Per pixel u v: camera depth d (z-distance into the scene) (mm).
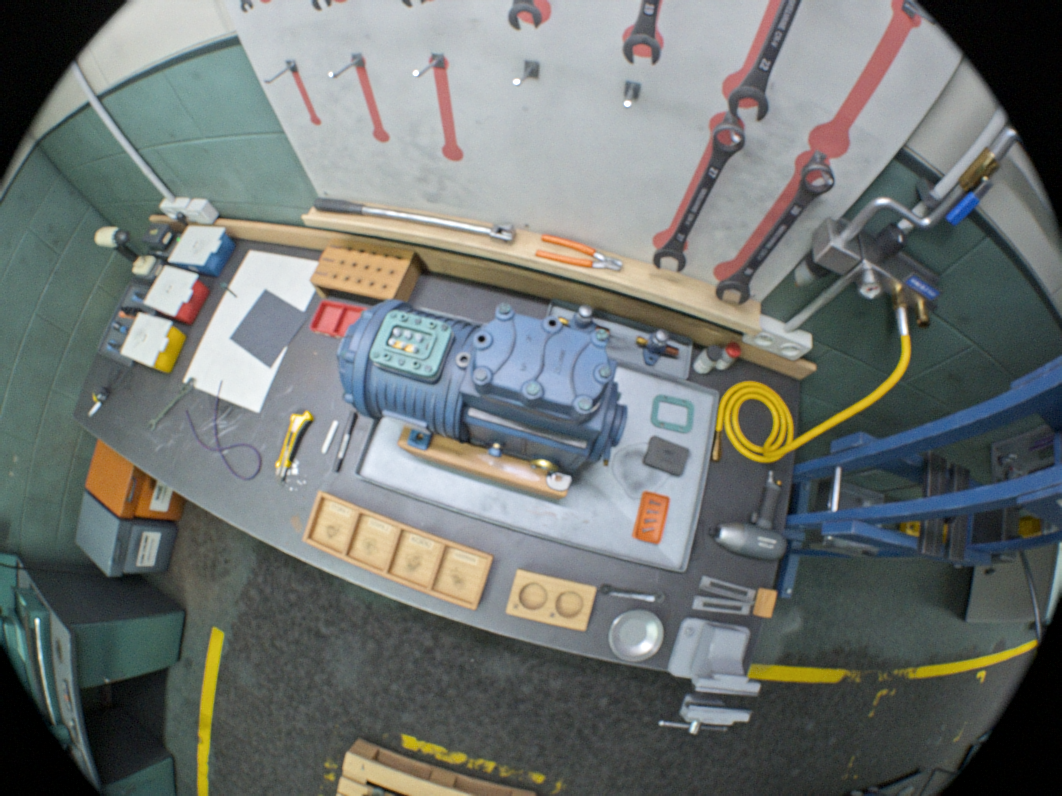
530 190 643
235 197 855
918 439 513
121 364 907
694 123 427
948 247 394
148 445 842
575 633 754
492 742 1385
